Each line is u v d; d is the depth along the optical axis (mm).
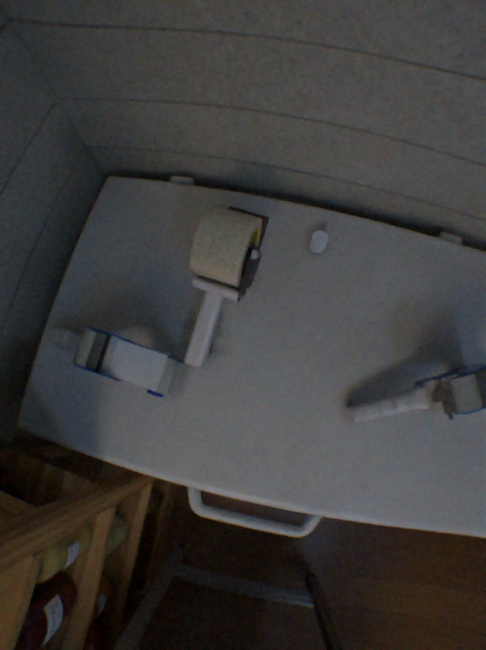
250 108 541
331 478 535
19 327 658
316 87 468
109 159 758
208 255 470
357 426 555
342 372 580
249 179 741
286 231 651
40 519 370
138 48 452
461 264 626
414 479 527
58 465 626
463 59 362
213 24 398
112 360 448
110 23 417
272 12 367
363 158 591
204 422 564
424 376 573
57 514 403
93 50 464
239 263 464
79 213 781
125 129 647
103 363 438
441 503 513
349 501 523
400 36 358
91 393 581
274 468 542
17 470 610
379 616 1155
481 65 363
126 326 611
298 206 666
